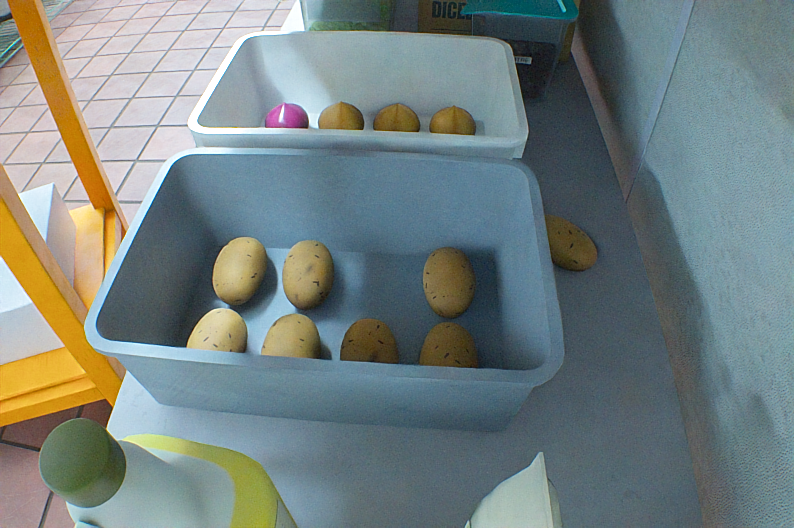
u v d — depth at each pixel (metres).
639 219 0.870
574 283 0.716
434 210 0.693
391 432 0.582
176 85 1.542
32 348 0.664
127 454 0.287
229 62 0.803
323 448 0.569
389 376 0.456
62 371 0.663
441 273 0.659
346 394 0.518
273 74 0.916
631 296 0.702
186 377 0.518
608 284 0.716
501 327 0.666
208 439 0.571
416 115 0.882
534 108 0.986
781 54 0.462
